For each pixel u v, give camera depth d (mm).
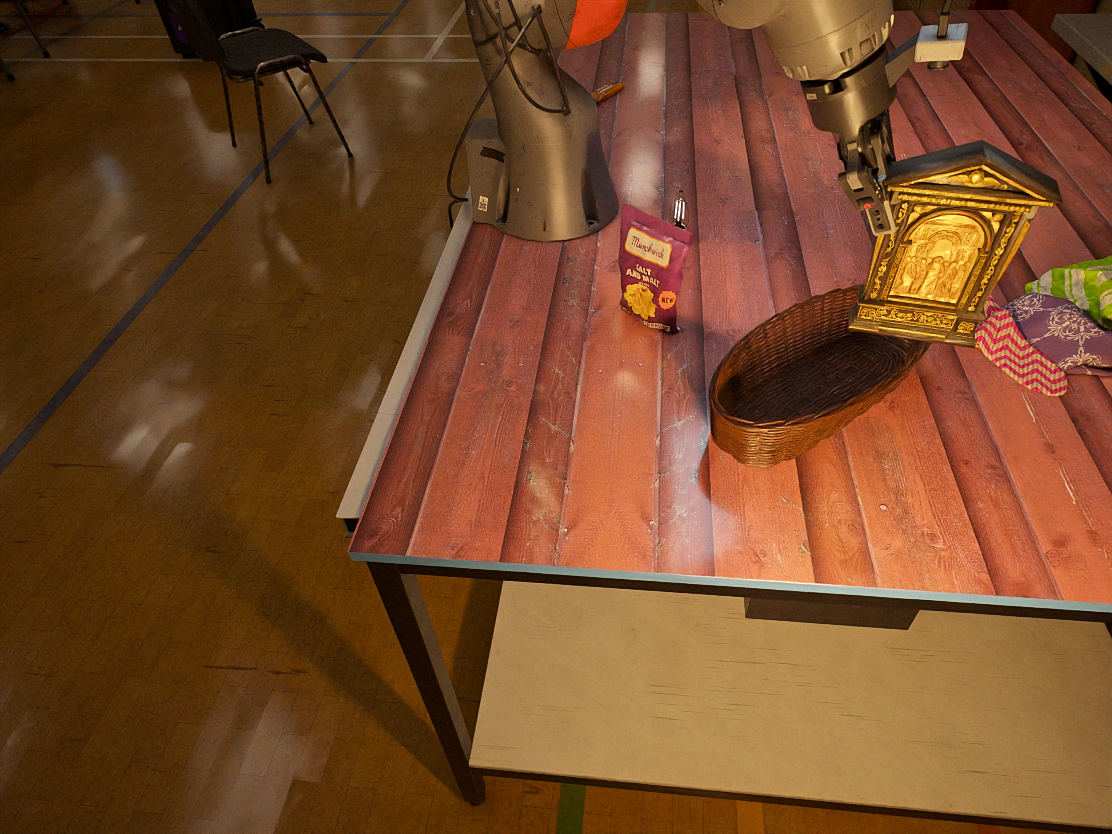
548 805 1448
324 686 1641
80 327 2641
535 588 1536
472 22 1082
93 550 1933
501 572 828
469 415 959
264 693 1635
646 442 913
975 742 1282
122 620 1780
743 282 1148
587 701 1360
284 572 1861
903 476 859
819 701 1344
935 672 1374
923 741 1286
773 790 1239
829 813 1418
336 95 4111
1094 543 783
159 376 2429
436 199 3215
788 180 1376
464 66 4357
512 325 1092
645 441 914
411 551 810
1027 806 1207
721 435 871
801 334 984
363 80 4258
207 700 1628
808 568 775
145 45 4858
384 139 3675
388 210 3162
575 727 1327
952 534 798
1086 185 1321
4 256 3012
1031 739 1282
